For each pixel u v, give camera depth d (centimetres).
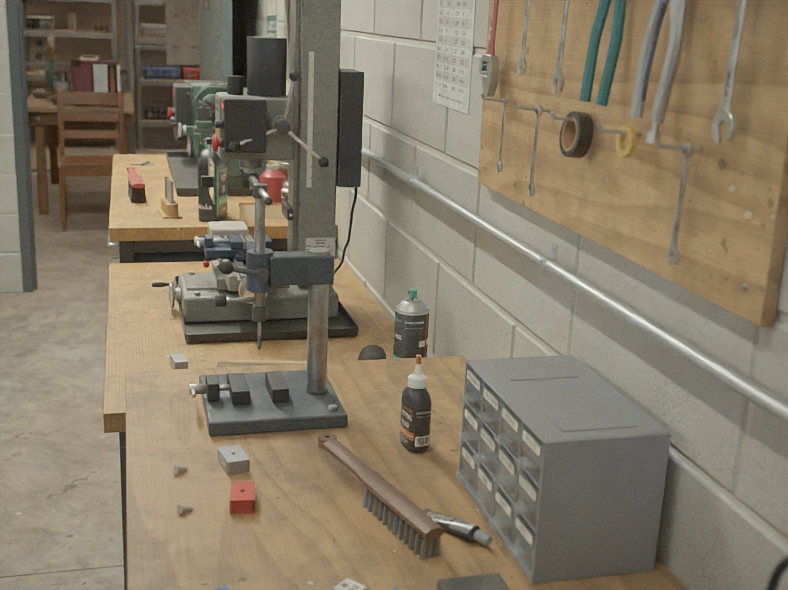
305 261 147.9
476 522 122.3
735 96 95.9
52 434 352.0
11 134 497.7
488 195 167.5
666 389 113.4
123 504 180.3
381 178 237.7
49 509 300.4
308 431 146.5
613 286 125.1
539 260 139.5
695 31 102.3
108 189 811.9
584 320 133.4
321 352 153.0
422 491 129.6
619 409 114.7
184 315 220.6
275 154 221.2
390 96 227.4
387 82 229.7
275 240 287.3
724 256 98.4
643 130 113.1
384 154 234.3
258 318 149.5
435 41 193.8
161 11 1049.2
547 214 139.7
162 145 1075.4
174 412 151.2
